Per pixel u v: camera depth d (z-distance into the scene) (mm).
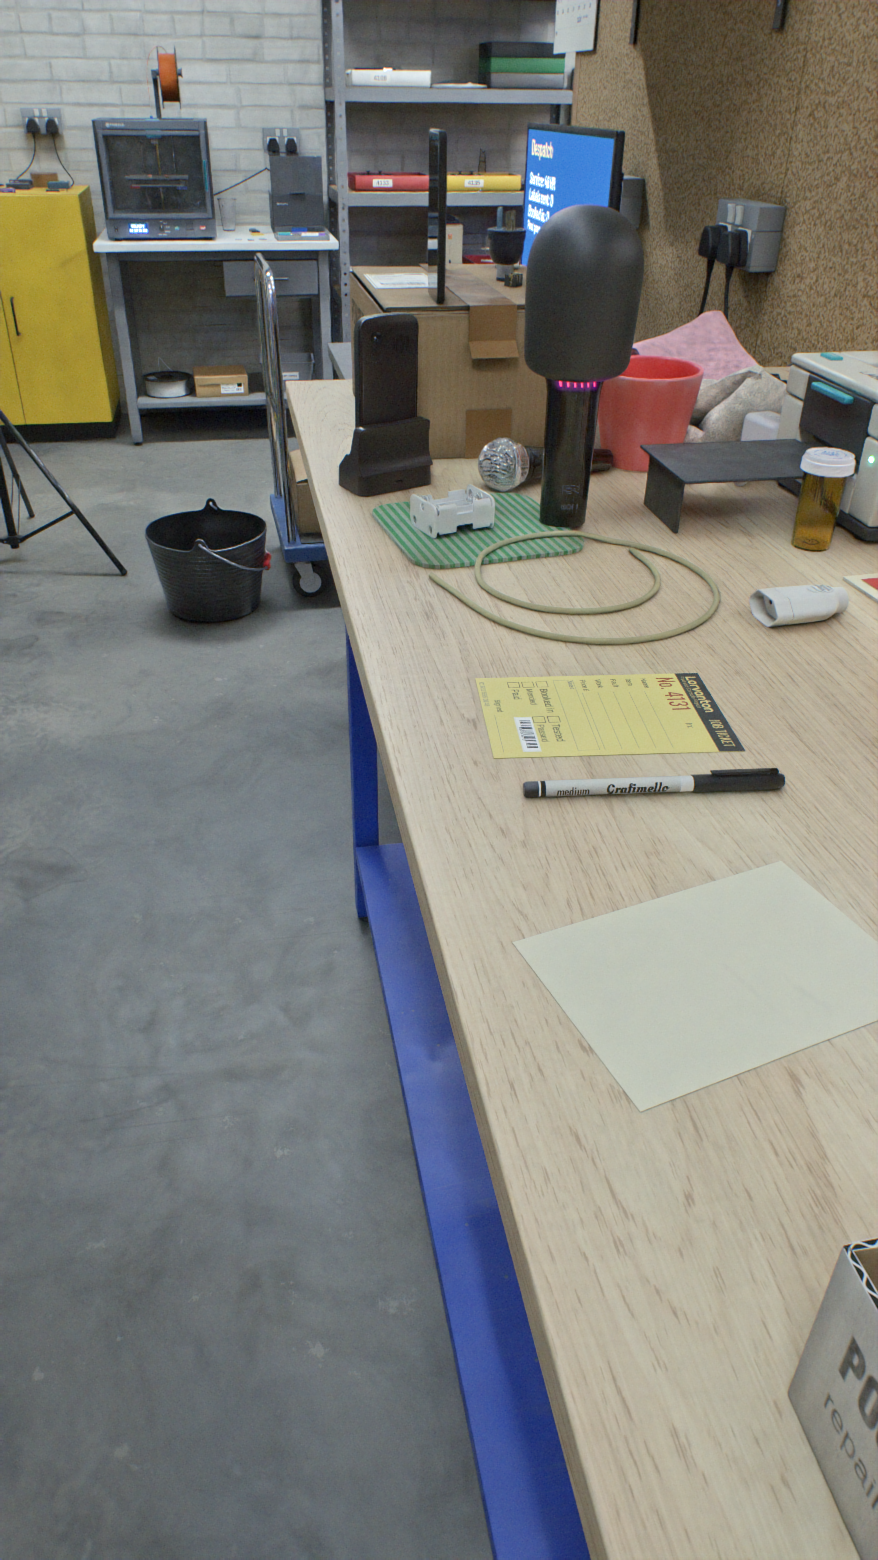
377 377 968
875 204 1322
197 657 2712
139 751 2324
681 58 1822
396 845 1760
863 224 1350
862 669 715
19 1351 1217
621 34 2072
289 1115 1502
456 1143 1262
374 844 1760
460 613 785
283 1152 1449
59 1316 1252
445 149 965
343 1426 1152
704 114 1755
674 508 927
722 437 1100
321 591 3035
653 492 971
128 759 2296
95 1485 1101
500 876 521
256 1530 1068
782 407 1027
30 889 1919
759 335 1638
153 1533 1065
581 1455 301
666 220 1940
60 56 4016
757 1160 384
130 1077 1556
